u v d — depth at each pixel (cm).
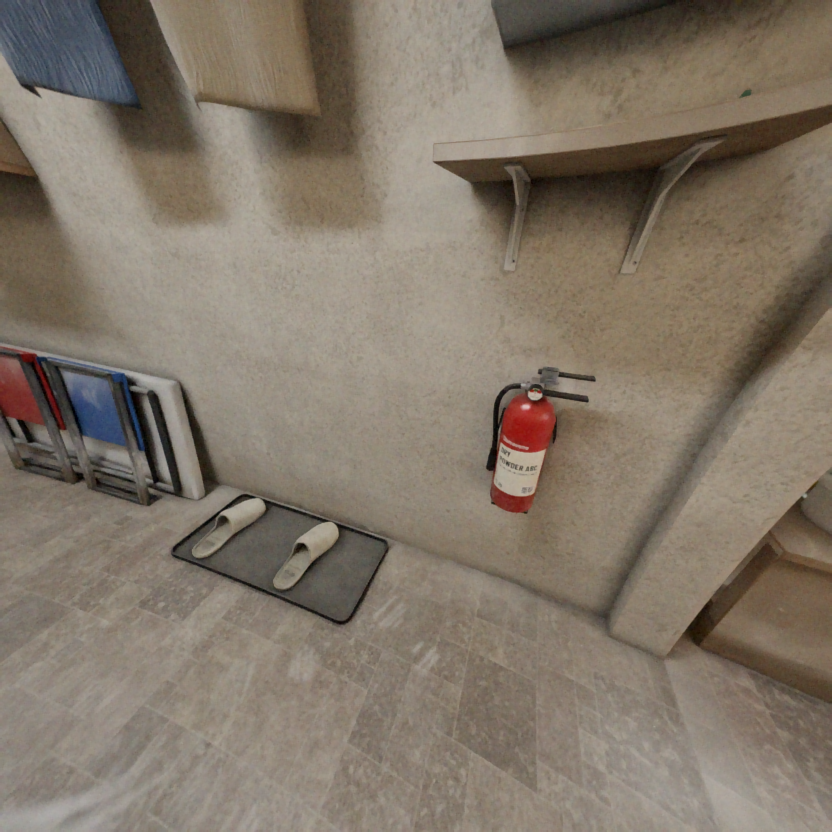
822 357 51.9
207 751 76.0
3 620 100.8
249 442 123.1
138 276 101.1
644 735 79.7
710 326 57.8
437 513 104.8
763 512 64.8
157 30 68.6
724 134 37.0
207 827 68.6
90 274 107.7
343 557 113.2
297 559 110.7
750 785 76.4
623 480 76.4
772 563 77.2
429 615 97.8
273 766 73.6
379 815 68.6
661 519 77.1
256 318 92.8
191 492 134.2
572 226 57.5
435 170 60.9
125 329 115.4
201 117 72.5
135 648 92.3
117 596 104.0
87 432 133.7
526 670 87.4
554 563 96.6
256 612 98.4
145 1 67.3
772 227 50.9
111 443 139.9
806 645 84.0
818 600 77.9
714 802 73.8
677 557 75.5
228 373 108.4
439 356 77.9
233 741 76.8
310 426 106.7
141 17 68.7
